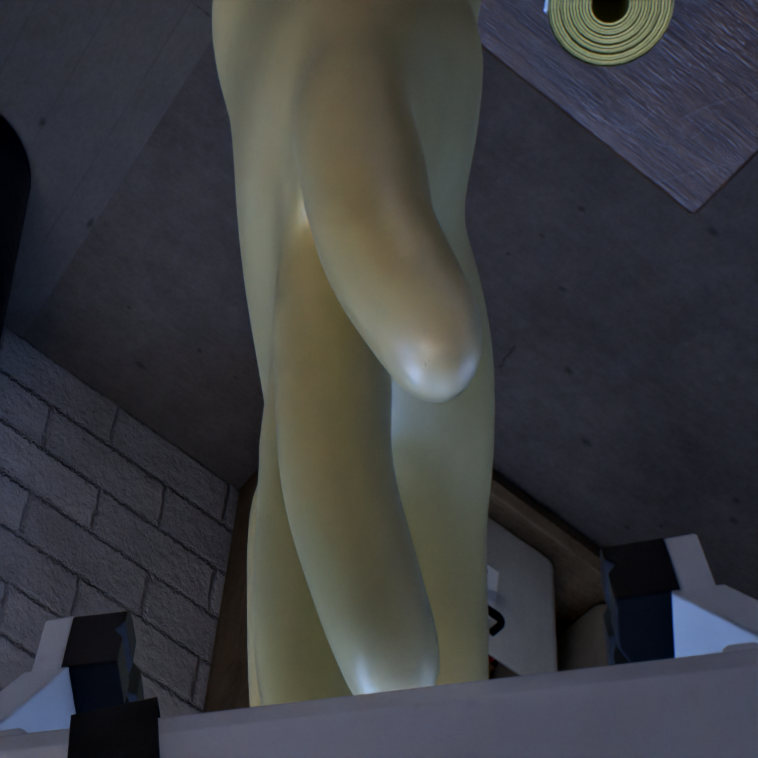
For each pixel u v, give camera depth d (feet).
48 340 8.494
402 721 0.711
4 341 8.468
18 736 0.776
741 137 2.008
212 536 8.601
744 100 1.977
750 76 1.955
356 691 0.988
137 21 7.141
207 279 7.950
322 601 1.012
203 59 7.172
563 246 7.282
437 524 1.332
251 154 1.271
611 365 7.624
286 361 1.099
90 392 8.601
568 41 1.929
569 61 2.006
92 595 8.097
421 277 0.943
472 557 1.337
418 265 0.948
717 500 7.965
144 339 8.309
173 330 8.218
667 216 7.043
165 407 8.572
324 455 1.037
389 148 1.013
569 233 7.230
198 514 8.616
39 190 7.882
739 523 8.019
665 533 8.189
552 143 6.970
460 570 1.327
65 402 8.497
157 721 0.745
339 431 1.042
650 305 7.355
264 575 1.137
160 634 8.196
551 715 0.690
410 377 0.944
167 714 8.025
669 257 7.170
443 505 1.335
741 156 2.024
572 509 8.256
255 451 8.598
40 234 8.055
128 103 7.425
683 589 0.806
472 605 1.322
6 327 8.511
